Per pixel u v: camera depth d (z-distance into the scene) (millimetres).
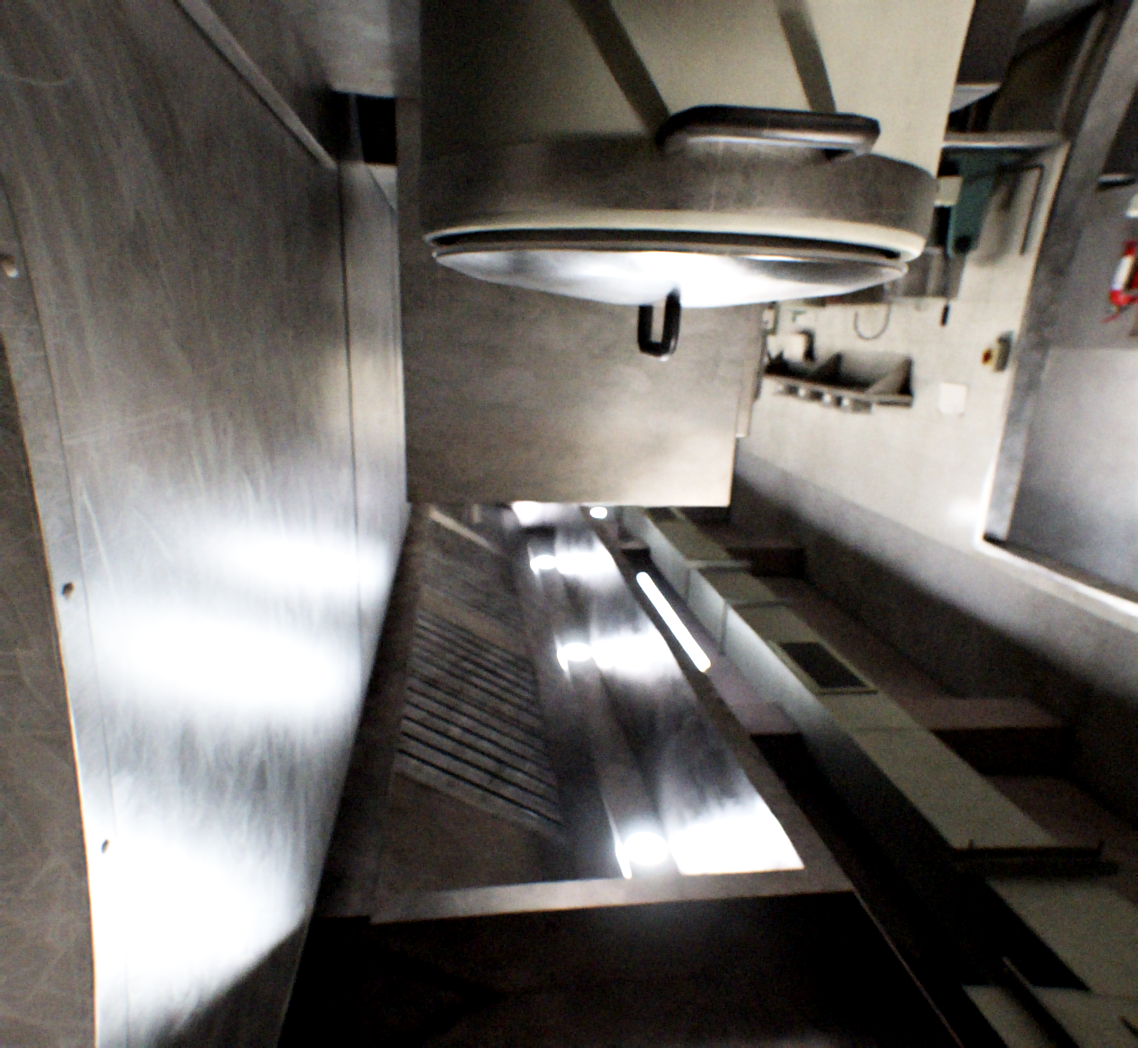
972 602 3780
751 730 3027
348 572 1400
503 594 3268
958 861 2065
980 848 2066
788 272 490
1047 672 3320
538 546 4792
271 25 774
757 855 1560
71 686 403
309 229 1055
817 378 5091
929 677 4082
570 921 1256
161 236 531
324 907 1213
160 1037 553
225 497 666
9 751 407
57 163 408
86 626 417
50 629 391
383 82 1077
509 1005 1260
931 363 4103
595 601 3301
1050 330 3458
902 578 4360
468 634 2620
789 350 5651
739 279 498
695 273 486
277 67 788
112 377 453
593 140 440
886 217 478
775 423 6071
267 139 831
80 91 440
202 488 607
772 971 1346
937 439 4049
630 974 1304
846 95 441
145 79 523
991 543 3672
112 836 454
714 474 1408
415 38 904
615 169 440
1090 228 6070
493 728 2117
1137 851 2832
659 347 612
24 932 437
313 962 1209
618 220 450
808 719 2984
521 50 450
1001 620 3585
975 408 3760
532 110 453
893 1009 1211
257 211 782
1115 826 2952
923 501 4166
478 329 1278
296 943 979
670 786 2126
